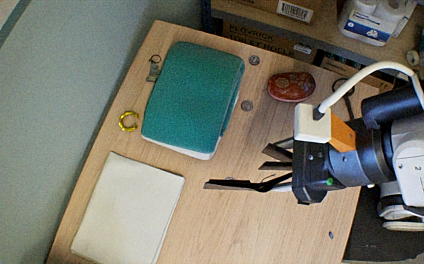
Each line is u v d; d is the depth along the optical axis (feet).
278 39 4.589
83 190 2.482
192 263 2.309
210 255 2.326
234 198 2.455
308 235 2.358
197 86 2.391
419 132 1.096
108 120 2.661
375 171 1.294
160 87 2.398
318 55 5.466
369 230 4.486
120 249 2.333
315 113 1.151
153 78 2.761
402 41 4.039
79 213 2.426
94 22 2.166
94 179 2.509
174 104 2.349
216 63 2.423
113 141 2.605
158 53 2.850
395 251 4.368
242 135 2.606
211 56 2.462
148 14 2.955
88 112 2.508
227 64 2.426
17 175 1.842
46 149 2.091
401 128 1.194
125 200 2.448
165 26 2.940
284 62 2.806
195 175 2.513
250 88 2.732
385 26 3.611
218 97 2.362
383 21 3.551
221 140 2.596
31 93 1.770
